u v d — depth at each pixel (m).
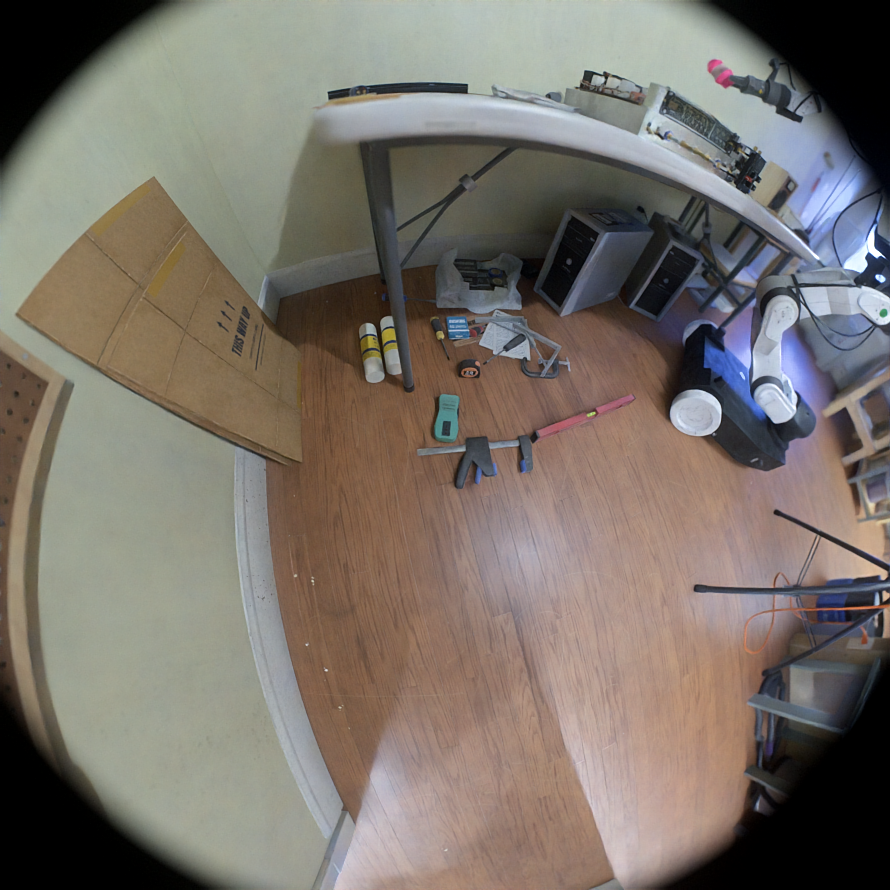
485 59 0.378
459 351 0.937
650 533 0.679
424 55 0.359
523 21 0.245
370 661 0.558
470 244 1.082
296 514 0.712
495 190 0.857
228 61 0.215
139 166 0.225
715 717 0.366
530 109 0.182
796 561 0.551
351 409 0.845
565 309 0.975
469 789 0.381
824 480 0.689
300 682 0.518
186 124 0.304
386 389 0.874
